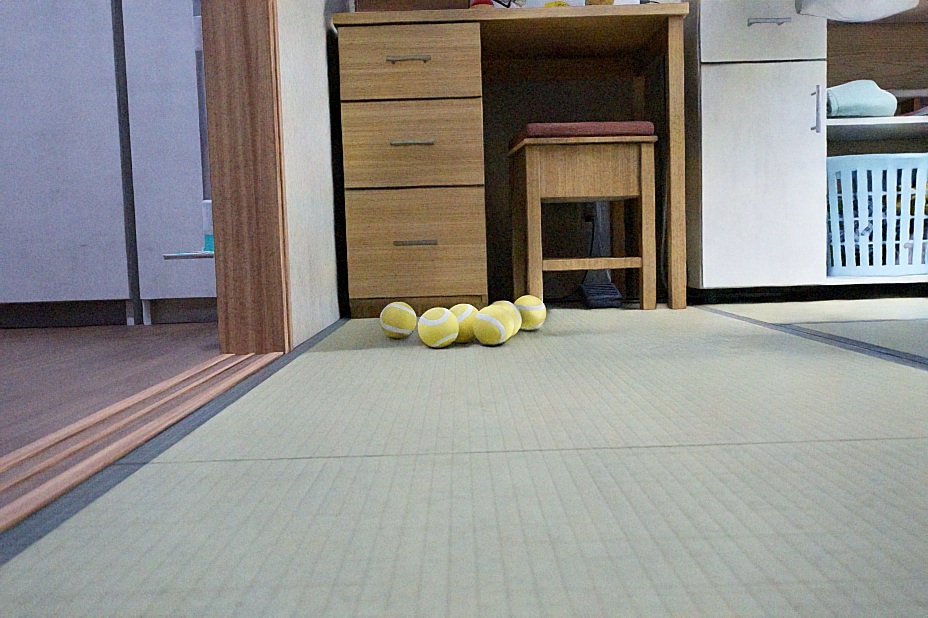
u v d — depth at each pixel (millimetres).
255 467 657
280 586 424
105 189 1949
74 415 894
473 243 1933
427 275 1938
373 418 830
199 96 1495
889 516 499
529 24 1943
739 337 1388
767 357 1155
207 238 1513
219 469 655
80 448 728
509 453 676
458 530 499
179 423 835
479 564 445
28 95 1931
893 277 2049
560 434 736
